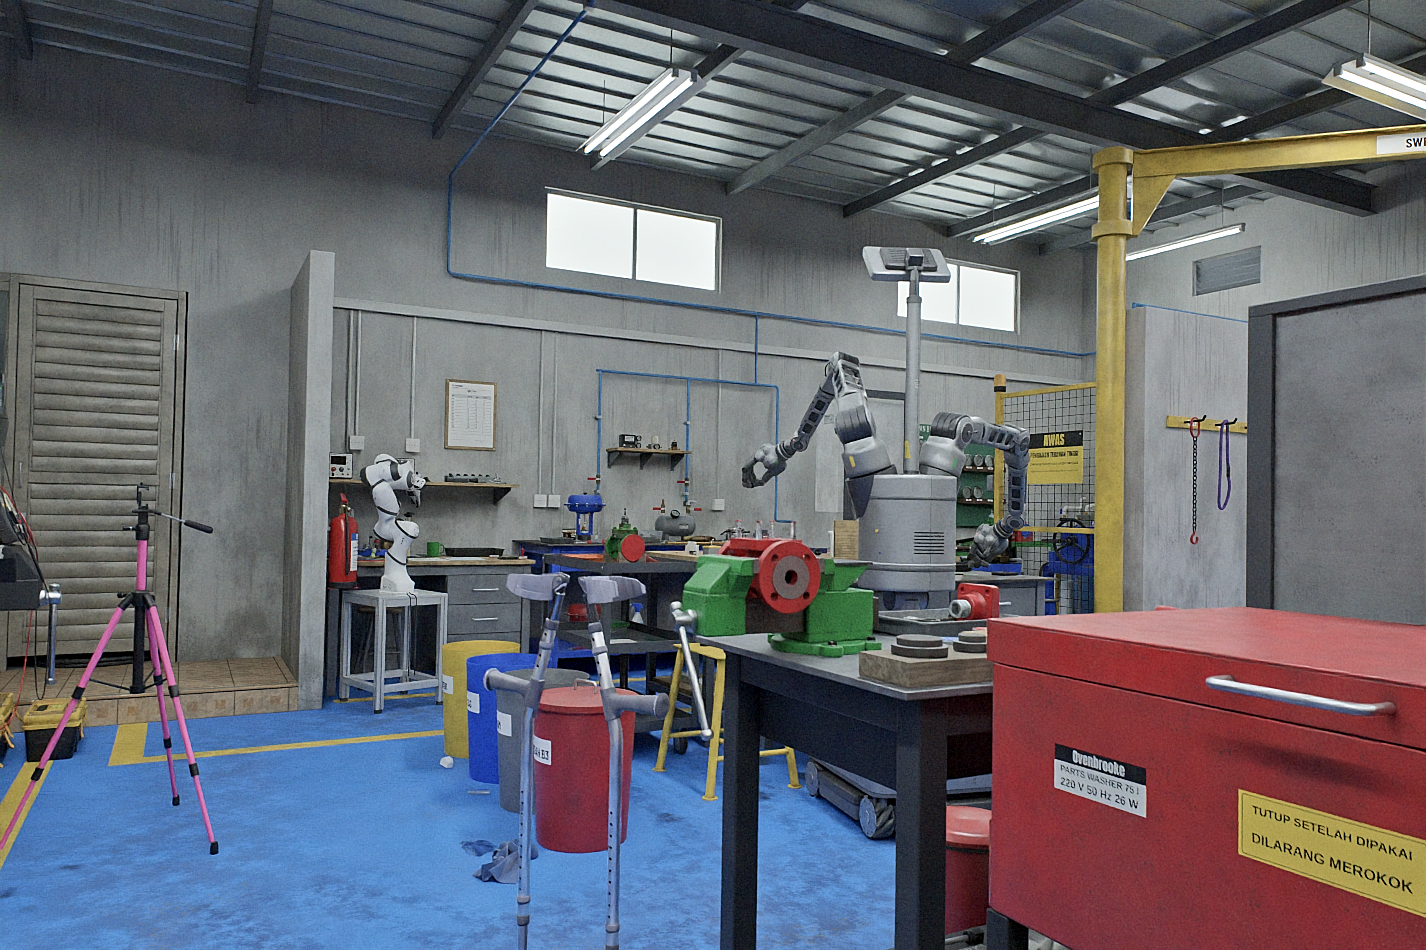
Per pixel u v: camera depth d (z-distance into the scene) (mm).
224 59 5645
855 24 5092
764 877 2905
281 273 6022
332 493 6147
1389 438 1380
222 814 3404
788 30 4748
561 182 6882
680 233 7384
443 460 6474
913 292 3562
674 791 3767
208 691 4904
